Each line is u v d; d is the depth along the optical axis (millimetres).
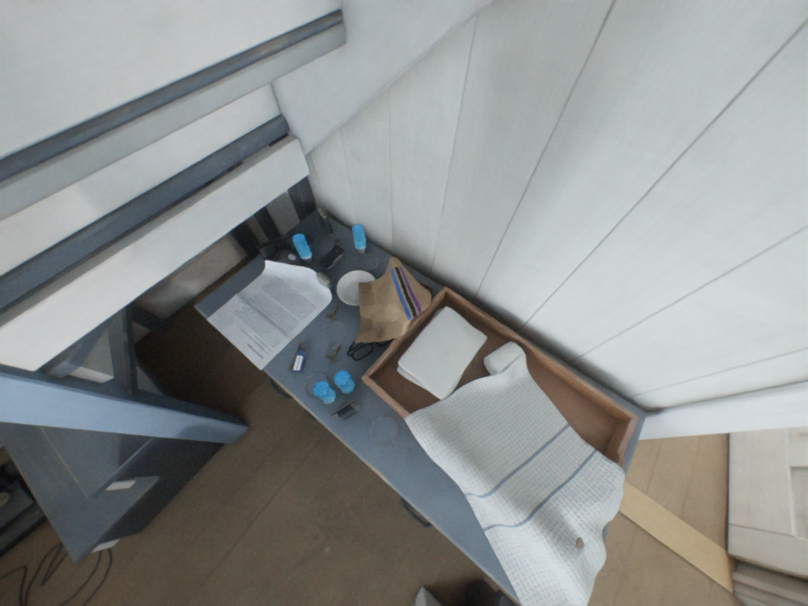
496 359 626
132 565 1101
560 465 567
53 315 473
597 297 516
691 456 1289
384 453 593
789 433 1123
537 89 352
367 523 1167
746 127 272
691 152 308
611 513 532
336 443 1306
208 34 292
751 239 328
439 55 393
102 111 263
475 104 409
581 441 589
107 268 498
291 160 676
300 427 1337
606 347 590
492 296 706
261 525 1162
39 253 452
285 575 1090
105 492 1027
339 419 599
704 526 1169
